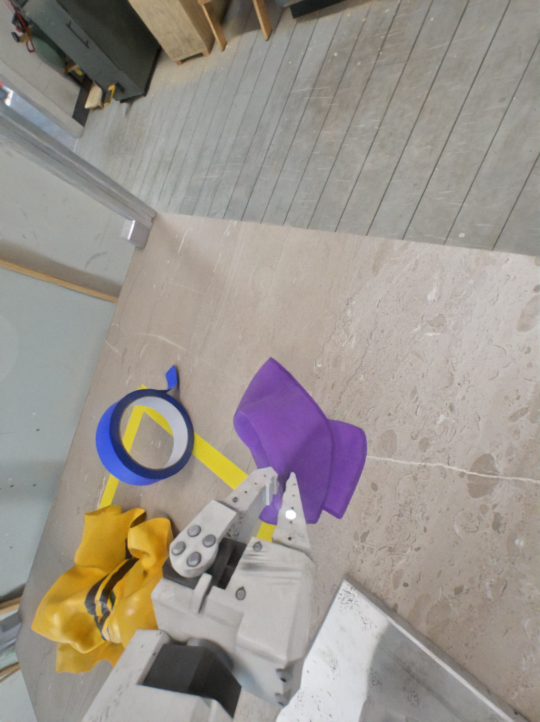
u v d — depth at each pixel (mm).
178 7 1457
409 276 210
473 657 166
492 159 843
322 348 240
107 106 2351
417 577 186
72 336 566
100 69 1901
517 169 807
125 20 1758
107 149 2256
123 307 417
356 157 1082
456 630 172
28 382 535
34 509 648
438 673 165
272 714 227
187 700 71
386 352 212
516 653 157
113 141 2215
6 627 465
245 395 248
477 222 846
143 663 95
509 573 162
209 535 123
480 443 176
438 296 198
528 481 162
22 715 934
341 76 1159
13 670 736
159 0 1461
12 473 578
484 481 173
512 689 156
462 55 920
